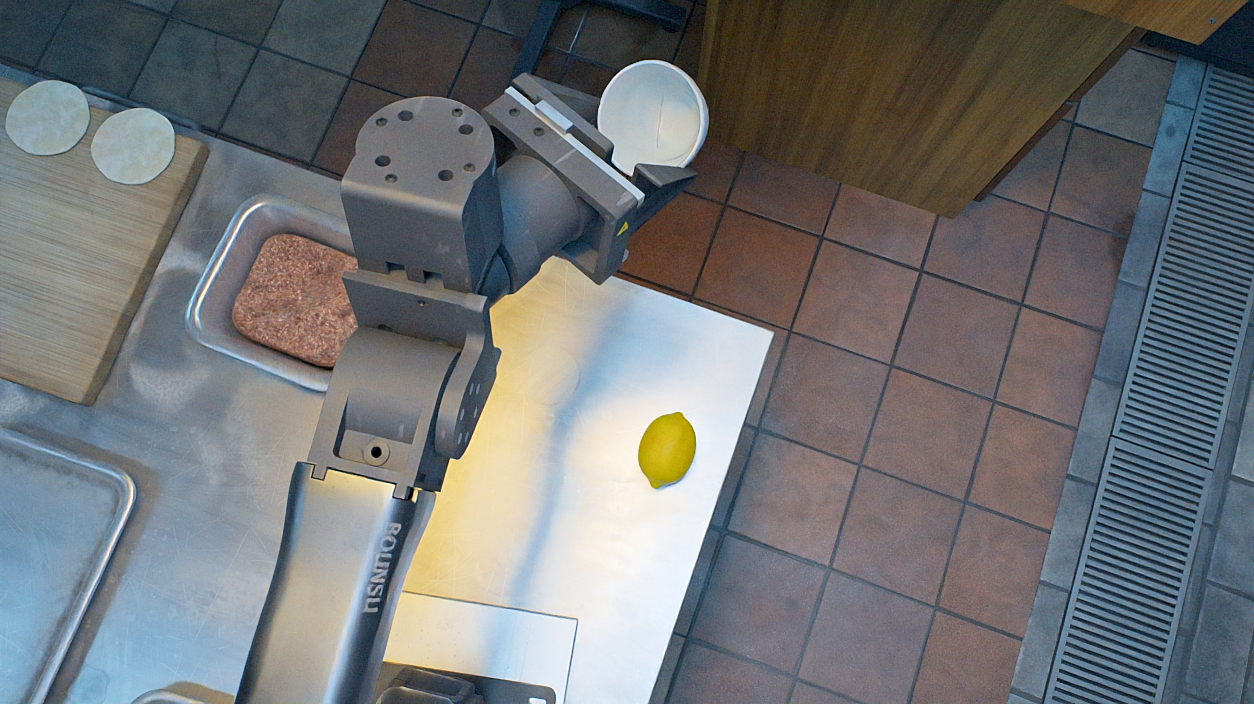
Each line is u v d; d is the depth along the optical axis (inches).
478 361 16.86
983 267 70.67
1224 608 65.51
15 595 33.70
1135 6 37.77
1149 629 65.13
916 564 66.05
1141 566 66.44
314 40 74.55
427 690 27.05
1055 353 69.31
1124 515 67.19
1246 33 68.42
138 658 33.28
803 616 65.28
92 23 74.83
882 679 64.40
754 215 71.64
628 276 70.59
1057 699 64.54
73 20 74.88
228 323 34.70
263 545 34.11
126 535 34.18
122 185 36.04
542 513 34.37
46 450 33.96
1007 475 67.36
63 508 34.35
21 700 32.95
